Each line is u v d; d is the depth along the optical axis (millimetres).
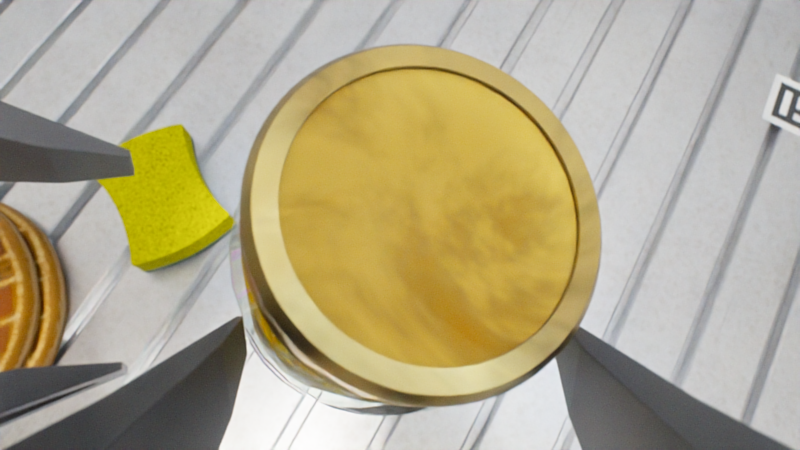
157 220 359
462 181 106
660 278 396
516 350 97
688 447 76
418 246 100
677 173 434
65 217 388
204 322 369
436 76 110
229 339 113
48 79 414
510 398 366
